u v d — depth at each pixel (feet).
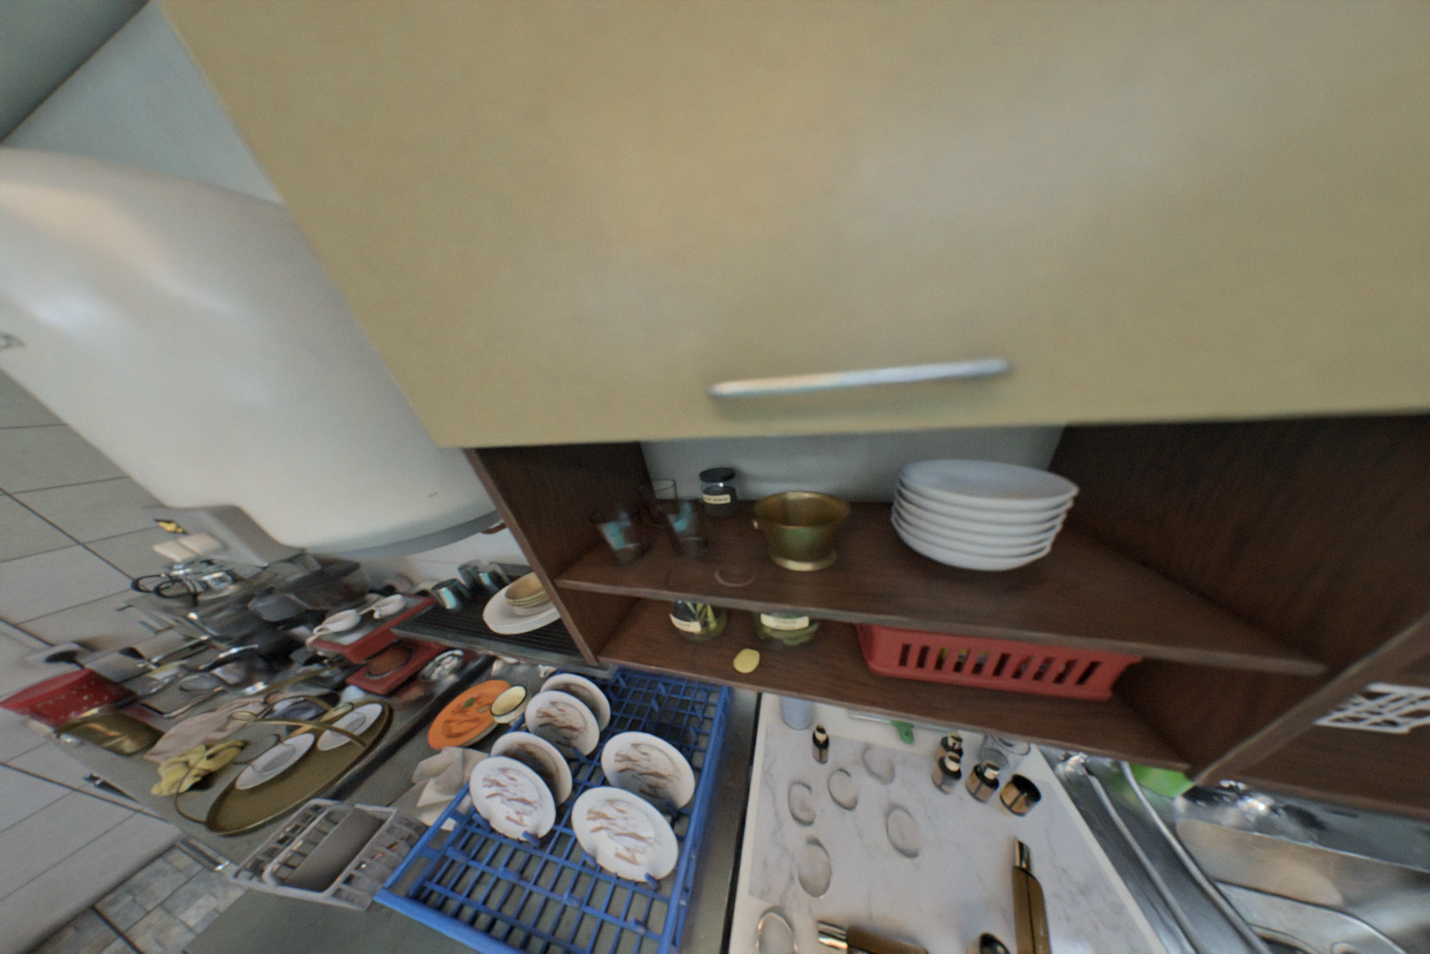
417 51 0.473
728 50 0.398
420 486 1.278
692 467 1.953
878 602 0.988
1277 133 0.334
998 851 1.675
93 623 3.195
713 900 1.596
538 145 0.495
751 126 0.427
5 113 1.839
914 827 1.775
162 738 2.570
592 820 1.756
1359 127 0.321
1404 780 0.870
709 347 0.587
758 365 0.582
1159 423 1.004
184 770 2.220
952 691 1.213
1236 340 0.418
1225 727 0.858
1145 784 1.886
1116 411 0.487
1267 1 0.300
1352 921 1.766
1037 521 0.882
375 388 1.134
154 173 0.845
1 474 2.840
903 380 0.443
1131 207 0.383
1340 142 0.328
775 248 0.488
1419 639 0.597
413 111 0.513
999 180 0.398
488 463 1.016
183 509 1.025
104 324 0.803
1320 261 0.369
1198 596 0.904
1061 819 1.772
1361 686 0.669
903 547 1.287
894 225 0.442
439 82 0.486
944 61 0.362
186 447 0.943
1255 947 1.352
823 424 0.608
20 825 2.885
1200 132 0.345
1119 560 1.092
